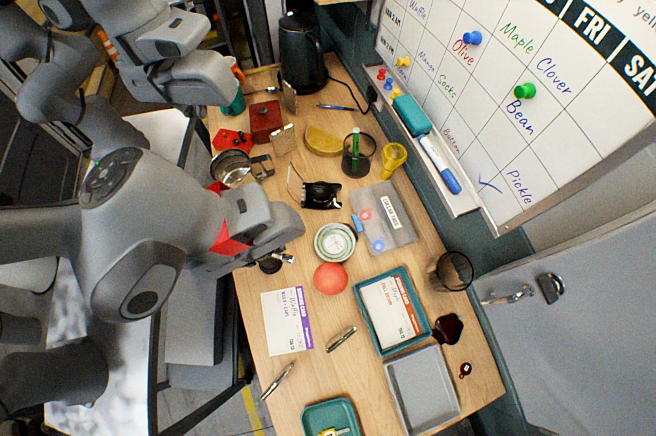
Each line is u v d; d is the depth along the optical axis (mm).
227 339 1084
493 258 440
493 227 397
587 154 213
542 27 208
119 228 181
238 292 549
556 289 231
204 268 366
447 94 412
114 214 172
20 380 249
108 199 166
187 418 605
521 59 253
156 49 244
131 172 176
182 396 1137
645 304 135
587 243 192
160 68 303
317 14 946
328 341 510
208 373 1017
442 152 473
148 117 779
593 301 190
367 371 486
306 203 628
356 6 626
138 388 455
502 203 368
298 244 596
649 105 134
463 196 435
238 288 552
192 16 252
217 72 304
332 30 856
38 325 1182
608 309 173
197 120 828
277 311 532
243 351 1255
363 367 489
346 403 452
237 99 709
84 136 1774
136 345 494
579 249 201
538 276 262
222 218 279
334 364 491
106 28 209
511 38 253
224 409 1125
